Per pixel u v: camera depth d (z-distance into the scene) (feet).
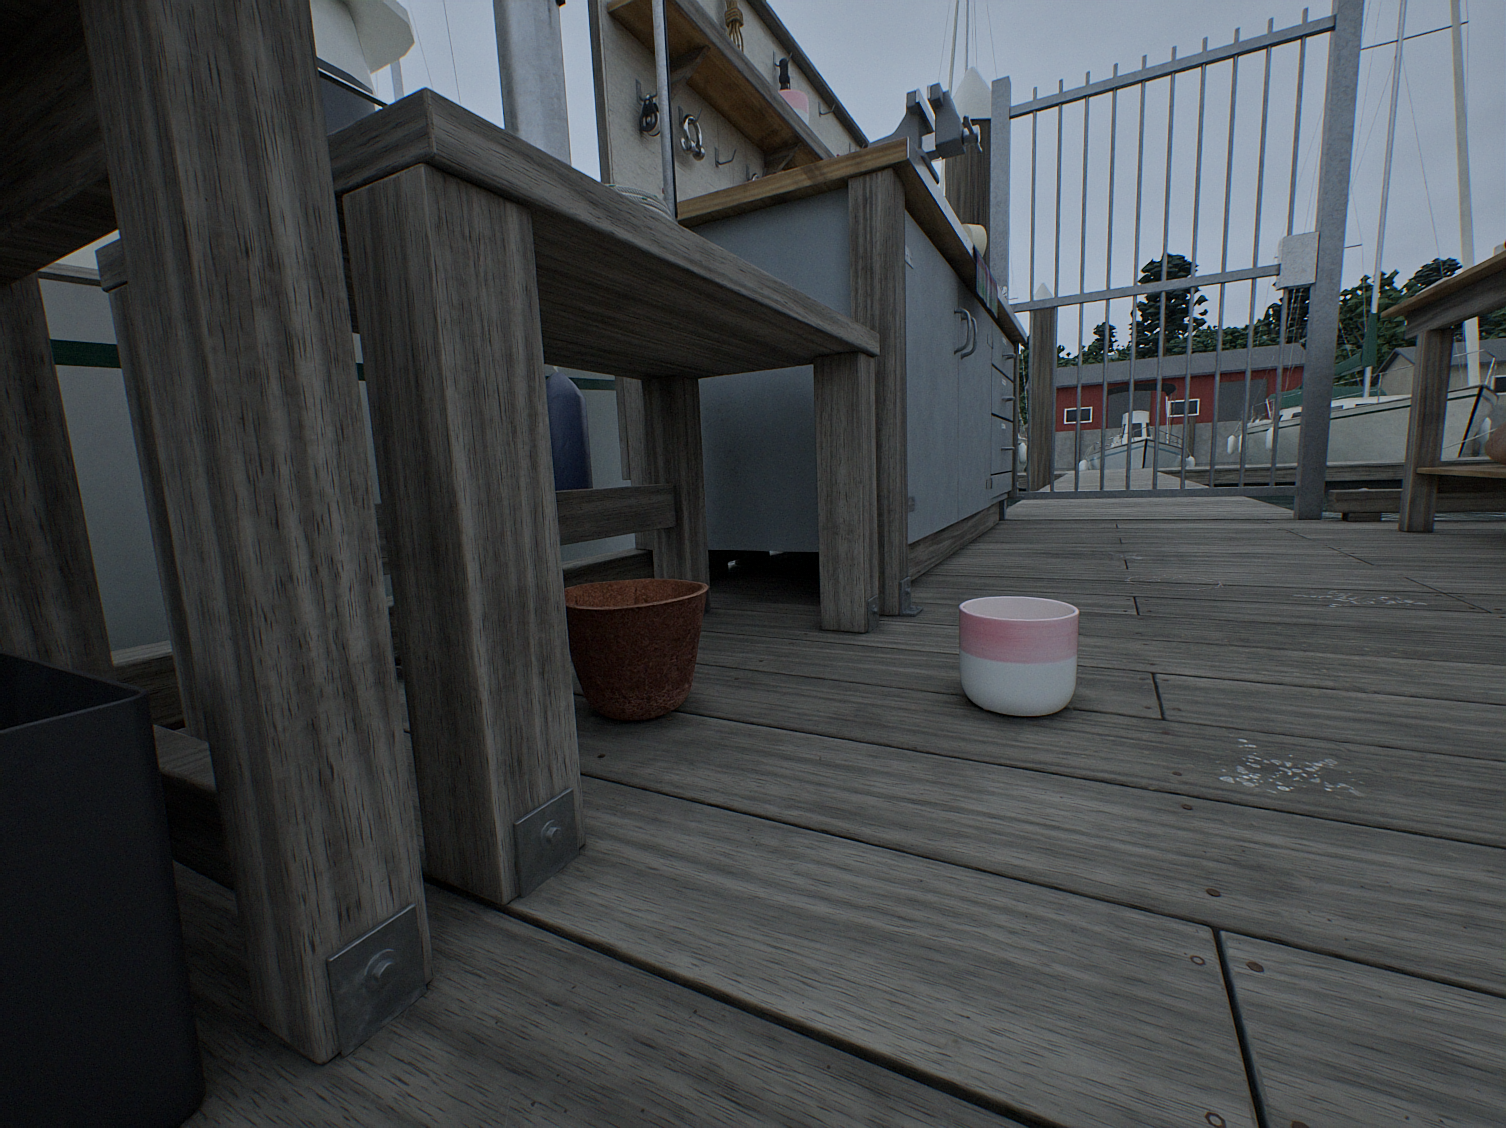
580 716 2.780
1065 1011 1.191
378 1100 1.078
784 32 7.029
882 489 4.257
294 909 1.098
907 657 3.412
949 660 3.329
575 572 4.517
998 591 5.025
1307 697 2.634
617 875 1.657
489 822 1.524
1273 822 1.767
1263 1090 1.031
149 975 0.995
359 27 8.532
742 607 4.851
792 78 7.505
